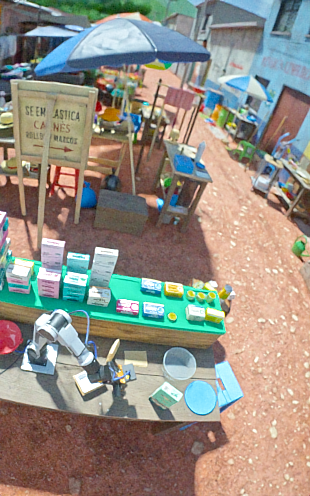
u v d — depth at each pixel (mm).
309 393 1927
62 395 1061
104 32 1817
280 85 5080
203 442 1606
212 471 1458
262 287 2809
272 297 2721
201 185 2741
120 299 1190
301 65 4198
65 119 2024
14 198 3189
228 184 4545
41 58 7835
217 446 1589
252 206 4145
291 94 4770
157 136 4958
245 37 6681
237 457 1532
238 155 5931
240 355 2160
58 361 1166
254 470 1459
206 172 2746
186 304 1265
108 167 4114
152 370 1202
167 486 1378
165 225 3280
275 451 1560
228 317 2436
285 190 4380
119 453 1512
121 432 1616
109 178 3347
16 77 4934
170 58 1730
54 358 1160
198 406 1091
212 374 1221
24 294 1160
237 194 4339
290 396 1905
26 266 1107
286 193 4291
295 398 1890
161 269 2743
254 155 5680
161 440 1600
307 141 4268
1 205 3061
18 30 7987
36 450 1450
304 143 4365
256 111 6412
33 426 1556
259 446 1591
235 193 4351
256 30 5943
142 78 10905
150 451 1542
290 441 1613
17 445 1448
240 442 1612
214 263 2949
